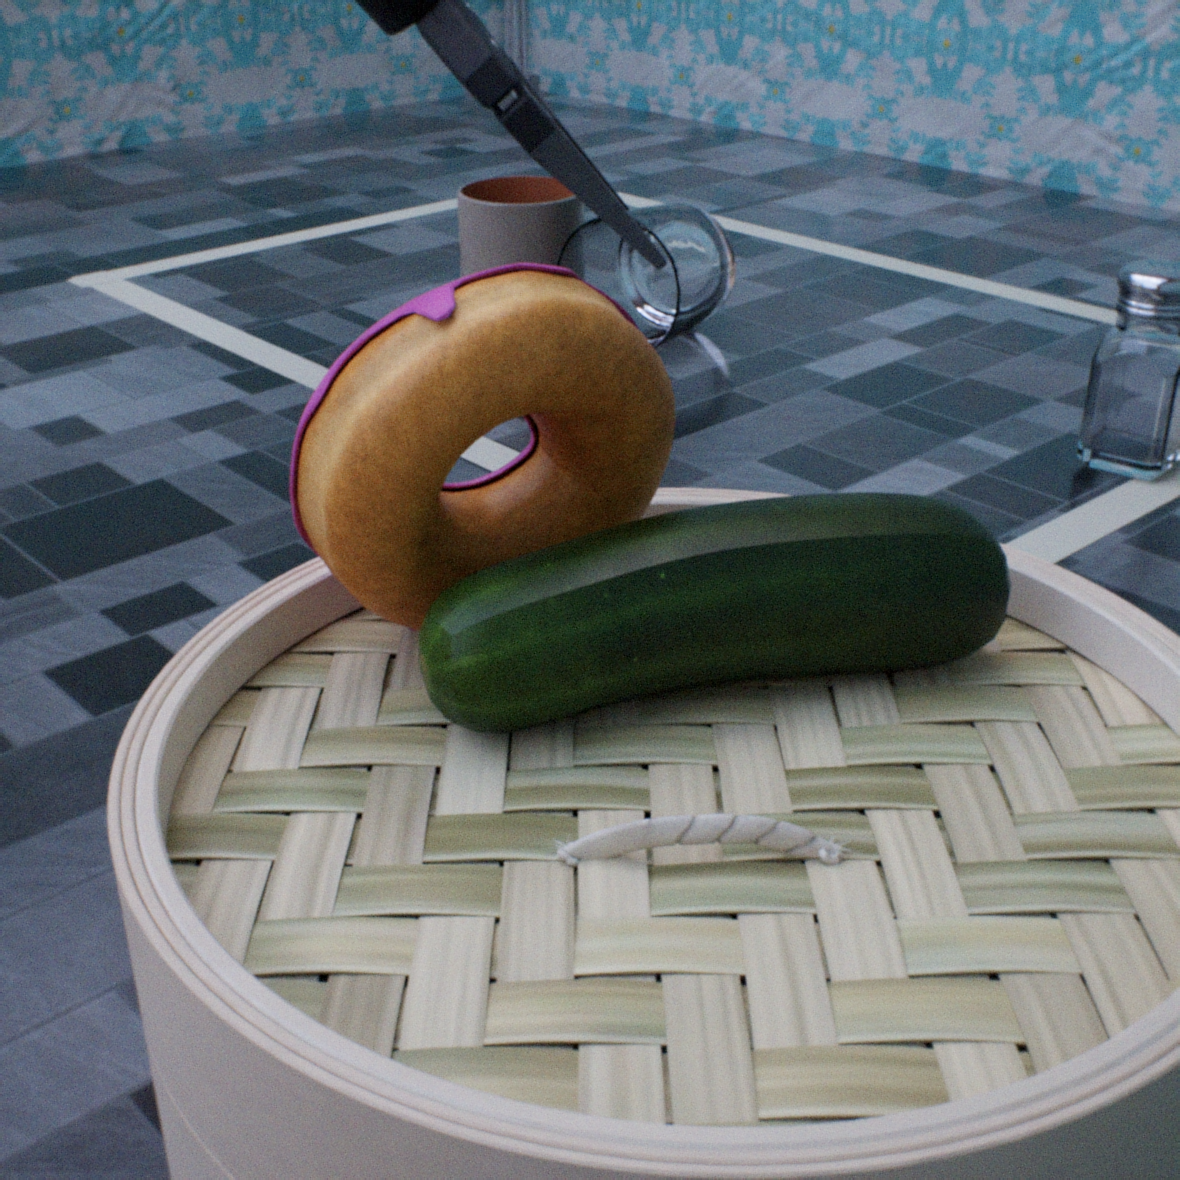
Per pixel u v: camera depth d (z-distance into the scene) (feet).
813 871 1.037
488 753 1.164
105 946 1.455
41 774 1.714
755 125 4.965
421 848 1.063
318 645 1.316
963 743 1.174
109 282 3.465
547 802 1.108
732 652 1.181
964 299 3.300
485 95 2.475
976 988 0.933
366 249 3.705
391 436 1.125
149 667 1.924
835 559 1.182
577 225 3.101
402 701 1.235
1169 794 1.110
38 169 4.542
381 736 1.186
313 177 4.417
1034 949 0.963
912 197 4.141
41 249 3.728
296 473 1.186
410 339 1.137
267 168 4.530
